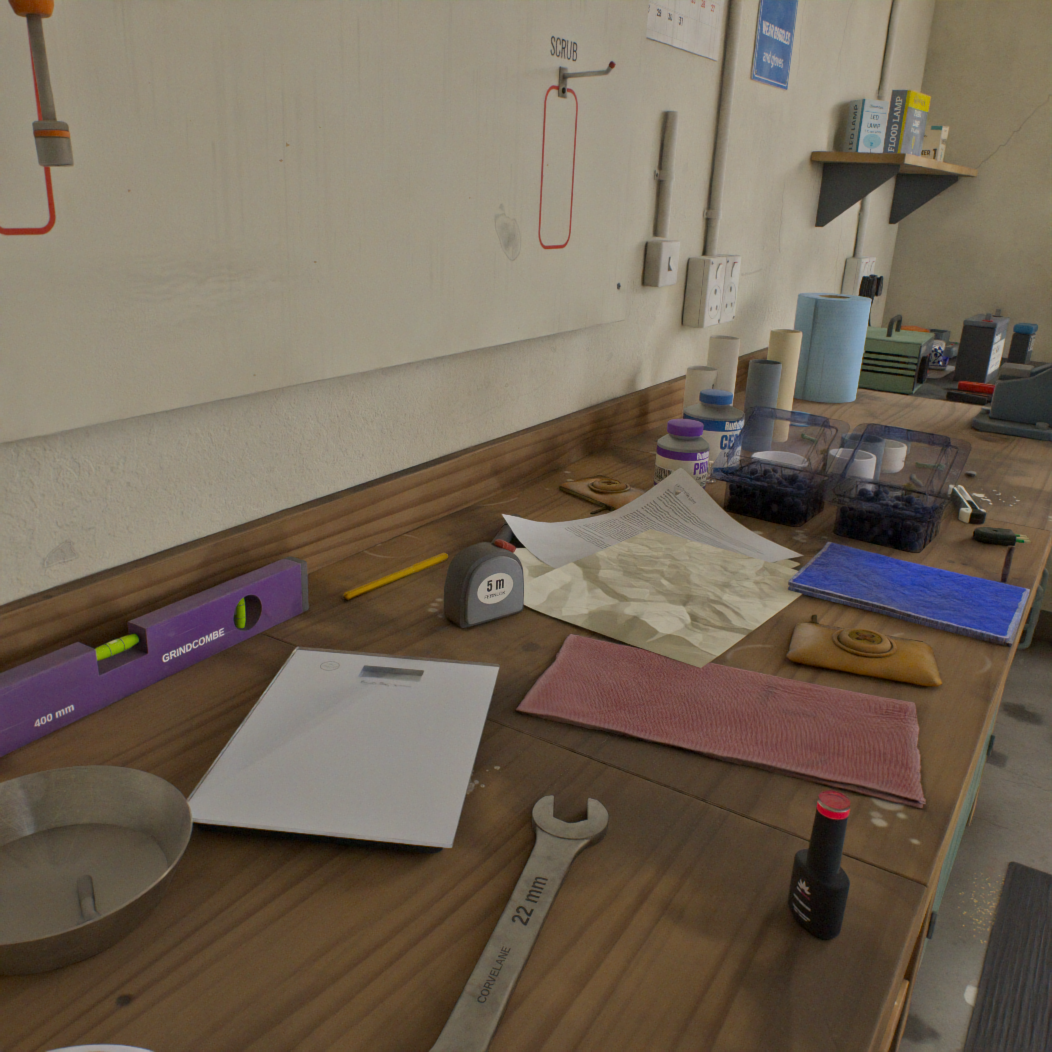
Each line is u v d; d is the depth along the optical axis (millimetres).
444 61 972
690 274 1672
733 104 1691
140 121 704
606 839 606
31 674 670
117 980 485
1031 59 2653
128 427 791
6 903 526
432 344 1056
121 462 793
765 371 1485
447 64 977
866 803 655
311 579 974
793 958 519
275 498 951
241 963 499
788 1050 463
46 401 690
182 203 750
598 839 601
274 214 829
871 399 1974
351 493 1018
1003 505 1318
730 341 1575
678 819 629
